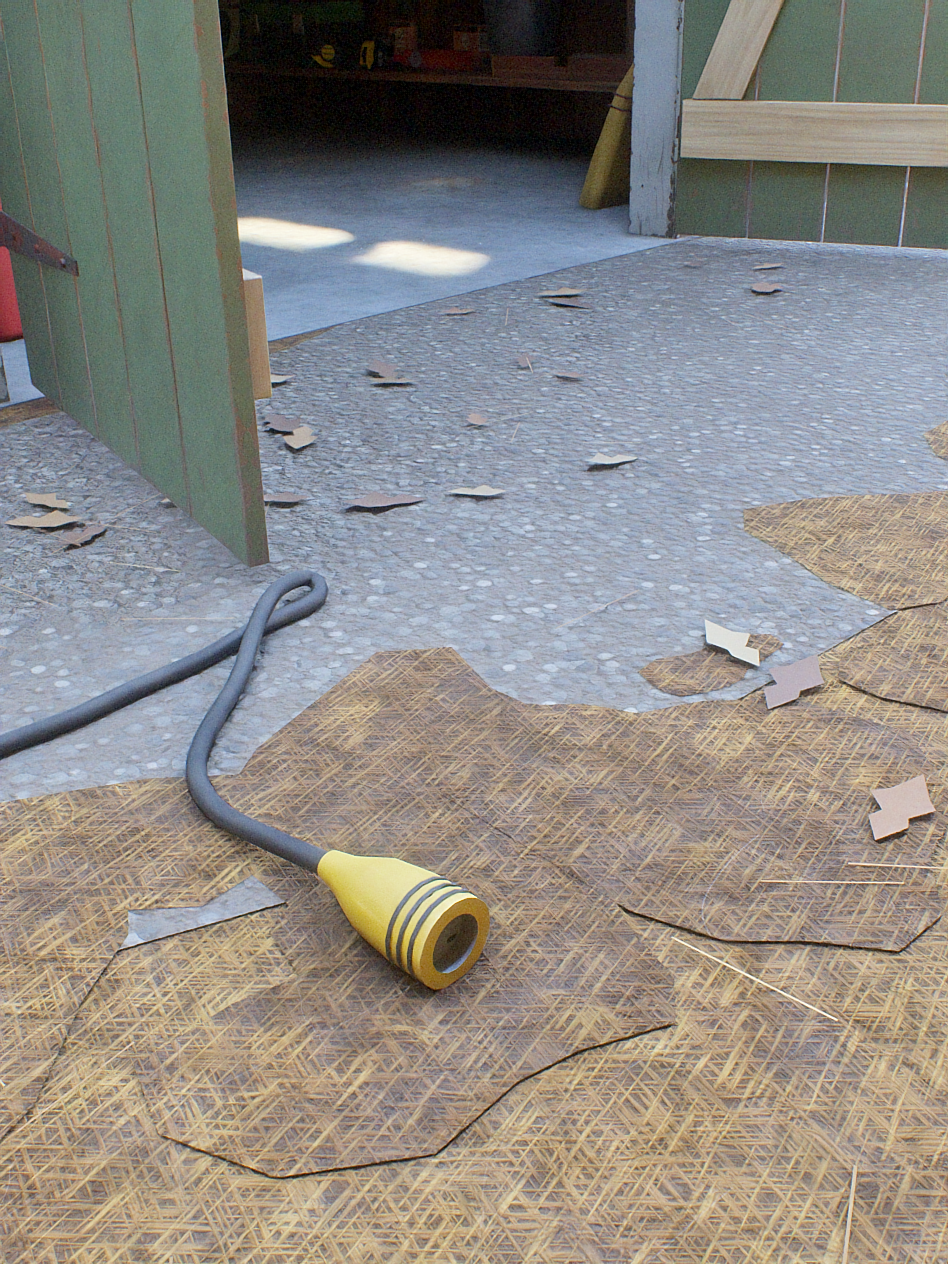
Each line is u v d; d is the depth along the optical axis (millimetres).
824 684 975
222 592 1137
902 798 831
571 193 3104
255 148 4045
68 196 1318
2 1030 667
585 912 742
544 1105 619
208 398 1116
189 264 1074
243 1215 566
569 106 4060
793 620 1068
